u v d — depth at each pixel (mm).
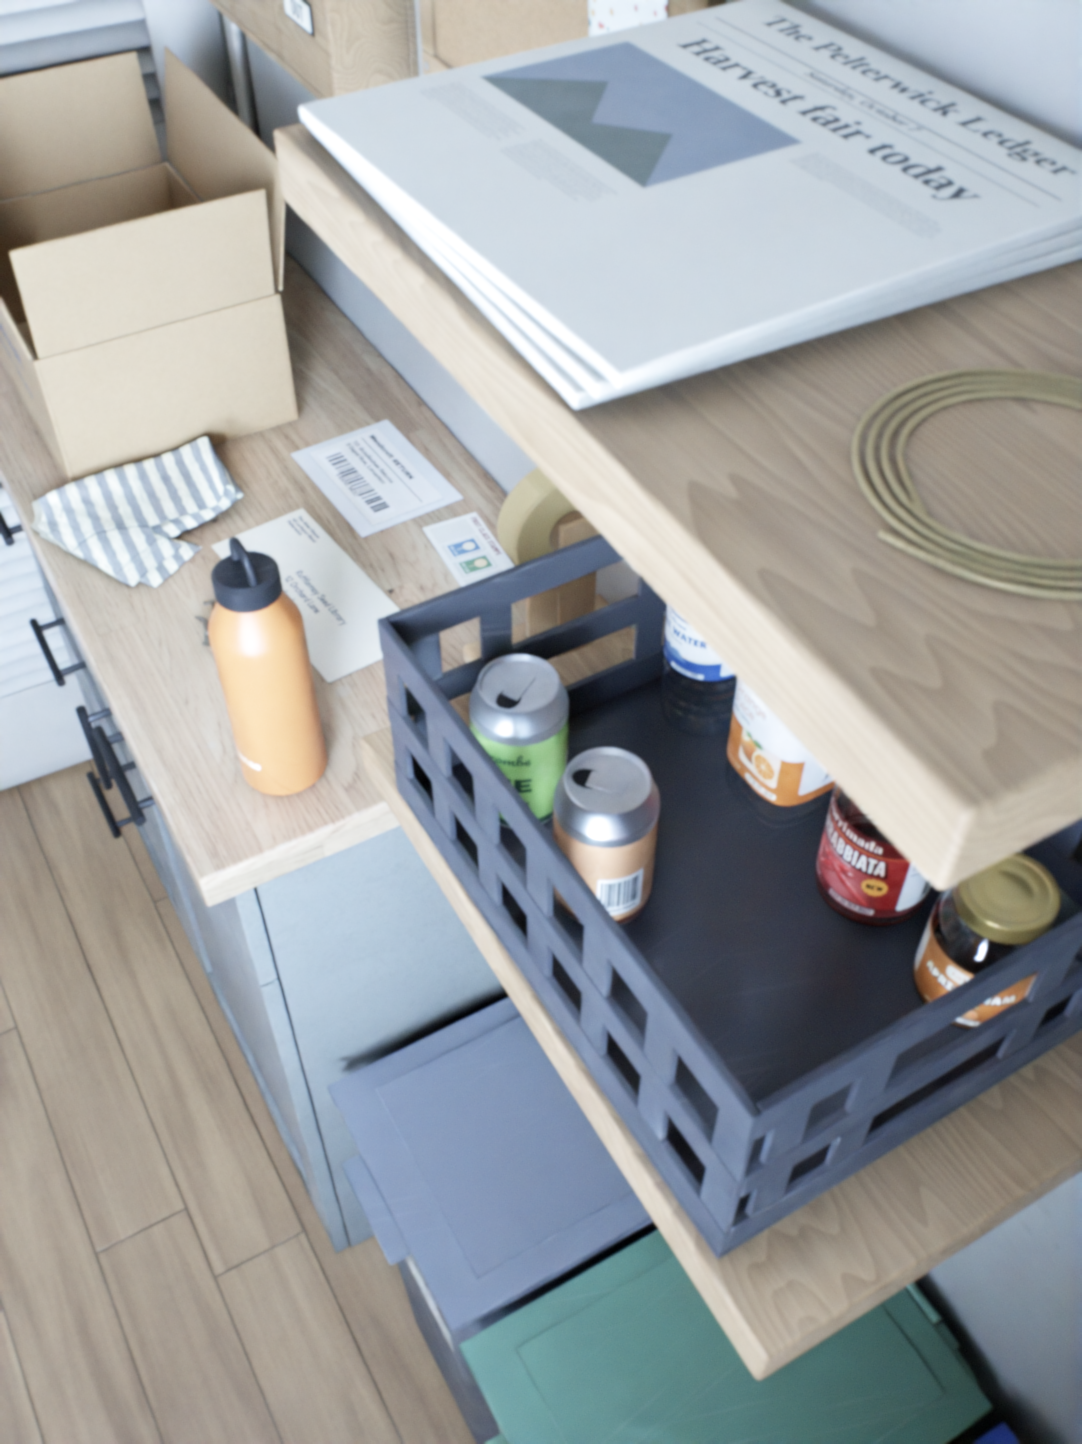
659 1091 730
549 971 834
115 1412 1660
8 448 1487
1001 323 558
